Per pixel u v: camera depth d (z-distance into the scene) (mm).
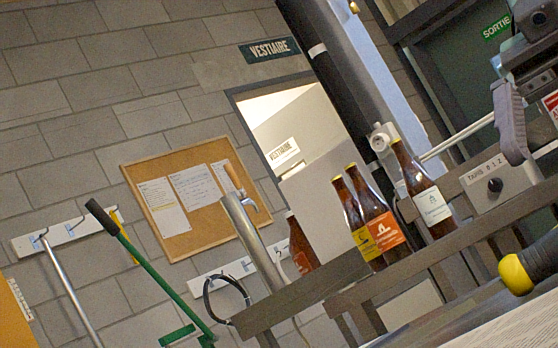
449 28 7512
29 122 5037
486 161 2532
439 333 619
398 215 2847
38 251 4711
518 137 682
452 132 7684
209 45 6236
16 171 4852
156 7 6065
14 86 5070
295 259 3792
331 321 5872
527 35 747
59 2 5541
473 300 545
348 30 2999
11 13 5267
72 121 5233
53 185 4968
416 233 3002
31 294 4603
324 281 3294
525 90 765
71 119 5234
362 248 2398
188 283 5250
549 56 762
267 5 6824
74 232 4903
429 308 7025
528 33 746
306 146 7319
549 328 377
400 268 2232
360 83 2996
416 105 7510
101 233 5040
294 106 7302
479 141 7577
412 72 7661
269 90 6570
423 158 2639
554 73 758
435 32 7522
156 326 5012
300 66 6760
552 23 741
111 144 5346
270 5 6847
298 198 3322
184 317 5158
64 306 4698
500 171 2426
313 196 3289
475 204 2479
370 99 2988
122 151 5377
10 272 4578
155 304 5070
